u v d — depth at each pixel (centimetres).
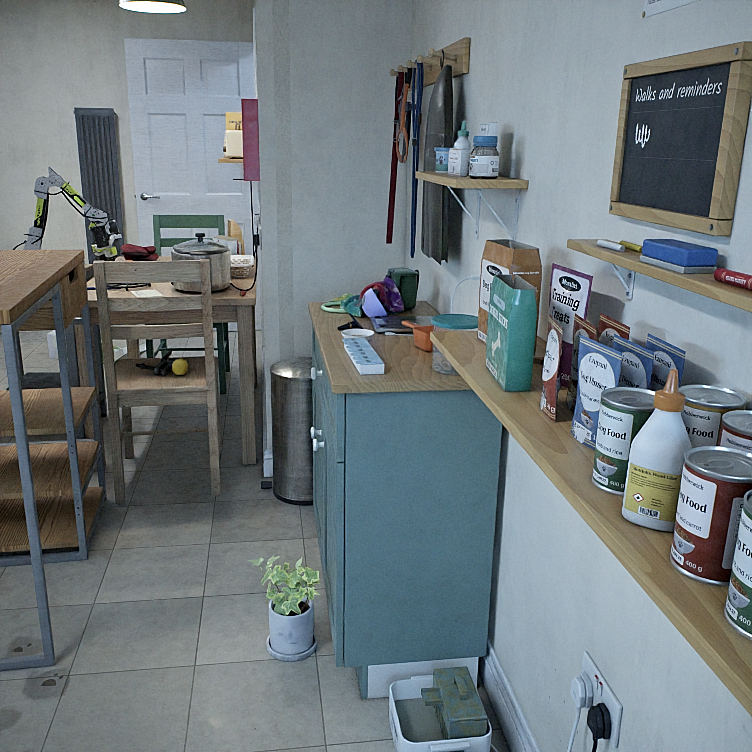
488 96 189.6
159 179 527.7
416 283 240.5
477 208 200.8
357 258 303.7
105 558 259.2
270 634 211.9
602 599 131.9
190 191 532.8
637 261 102.6
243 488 312.8
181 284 317.9
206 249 314.9
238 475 324.8
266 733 184.0
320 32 277.5
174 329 284.5
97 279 271.9
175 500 301.5
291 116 284.6
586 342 101.0
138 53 502.7
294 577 207.4
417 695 189.5
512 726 178.0
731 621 63.8
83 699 194.1
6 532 262.2
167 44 503.6
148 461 337.3
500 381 125.3
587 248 117.7
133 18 507.2
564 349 124.7
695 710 103.7
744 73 87.4
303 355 312.3
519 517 174.6
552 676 156.5
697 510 69.1
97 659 209.0
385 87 286.3
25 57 504.9
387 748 180.1
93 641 216.5
